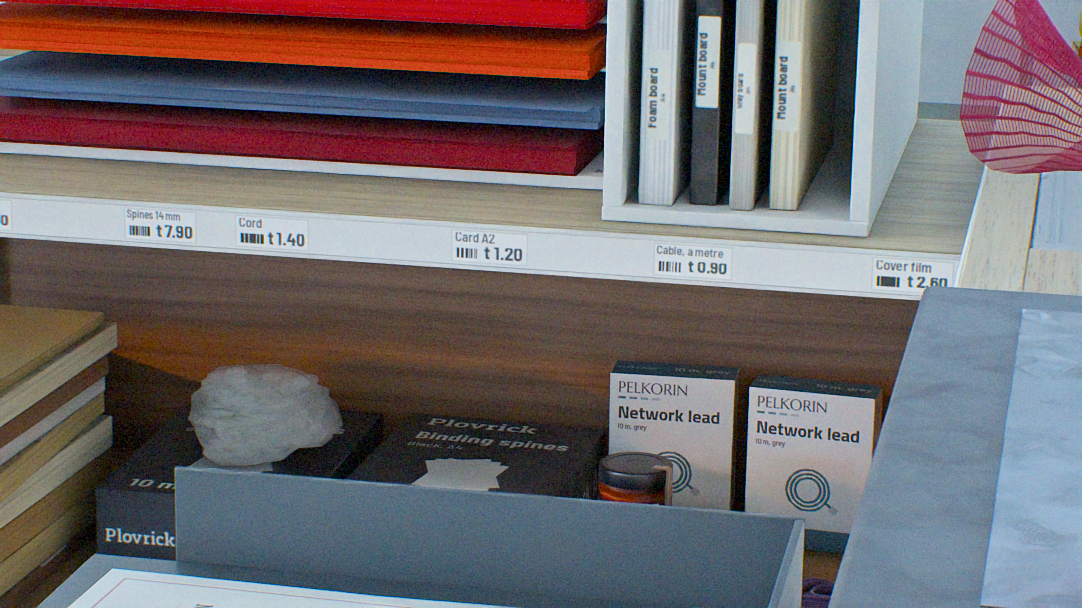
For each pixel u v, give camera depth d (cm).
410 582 116.2
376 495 115.7
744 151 213.9
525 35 230.9
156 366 289.6
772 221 213.2
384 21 237.8
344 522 116.3
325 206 220.0
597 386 278.9
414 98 228.2
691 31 219.9
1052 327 85.4
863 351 271.5
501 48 226.2
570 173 227.5
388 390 284.3
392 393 284.2
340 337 283.9
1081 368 80.6
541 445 265.4
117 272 287.8
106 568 117.3
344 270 281.9
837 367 272.5
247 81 235.3
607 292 276.0
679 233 212.3
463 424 272.0
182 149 235.1
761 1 211.2
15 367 242.4
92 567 117.4
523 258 215.0
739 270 211.2
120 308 288.8
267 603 112.9
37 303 290.9
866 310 270.3
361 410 285.5
